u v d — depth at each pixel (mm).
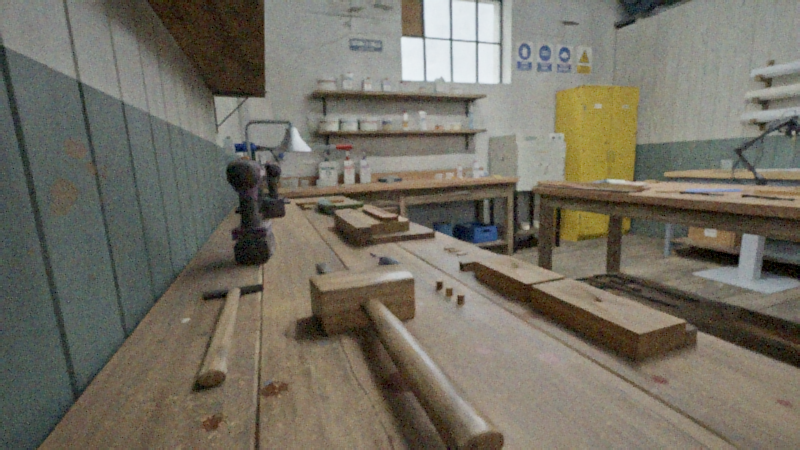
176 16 790
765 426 275
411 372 300
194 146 1111
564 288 494
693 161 4154
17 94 321
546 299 484
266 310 537
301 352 412
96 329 416
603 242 4529
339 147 2204
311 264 777
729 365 355
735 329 1707
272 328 476
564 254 4051
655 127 4518
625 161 4657
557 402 311
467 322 471
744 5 3591
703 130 4030
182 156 937
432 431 284
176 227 807
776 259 2997
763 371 343
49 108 368
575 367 362
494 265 613
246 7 759
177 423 304
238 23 841
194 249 965
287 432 289
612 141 4531
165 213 734
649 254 3916
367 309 438
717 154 3927
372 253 832
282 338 447
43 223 339
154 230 655
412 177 4143
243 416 309
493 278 599
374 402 321
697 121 4076
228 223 1408
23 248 309
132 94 613
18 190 310
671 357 372
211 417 310
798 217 1282
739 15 3636
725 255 3770
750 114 3505
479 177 4136
